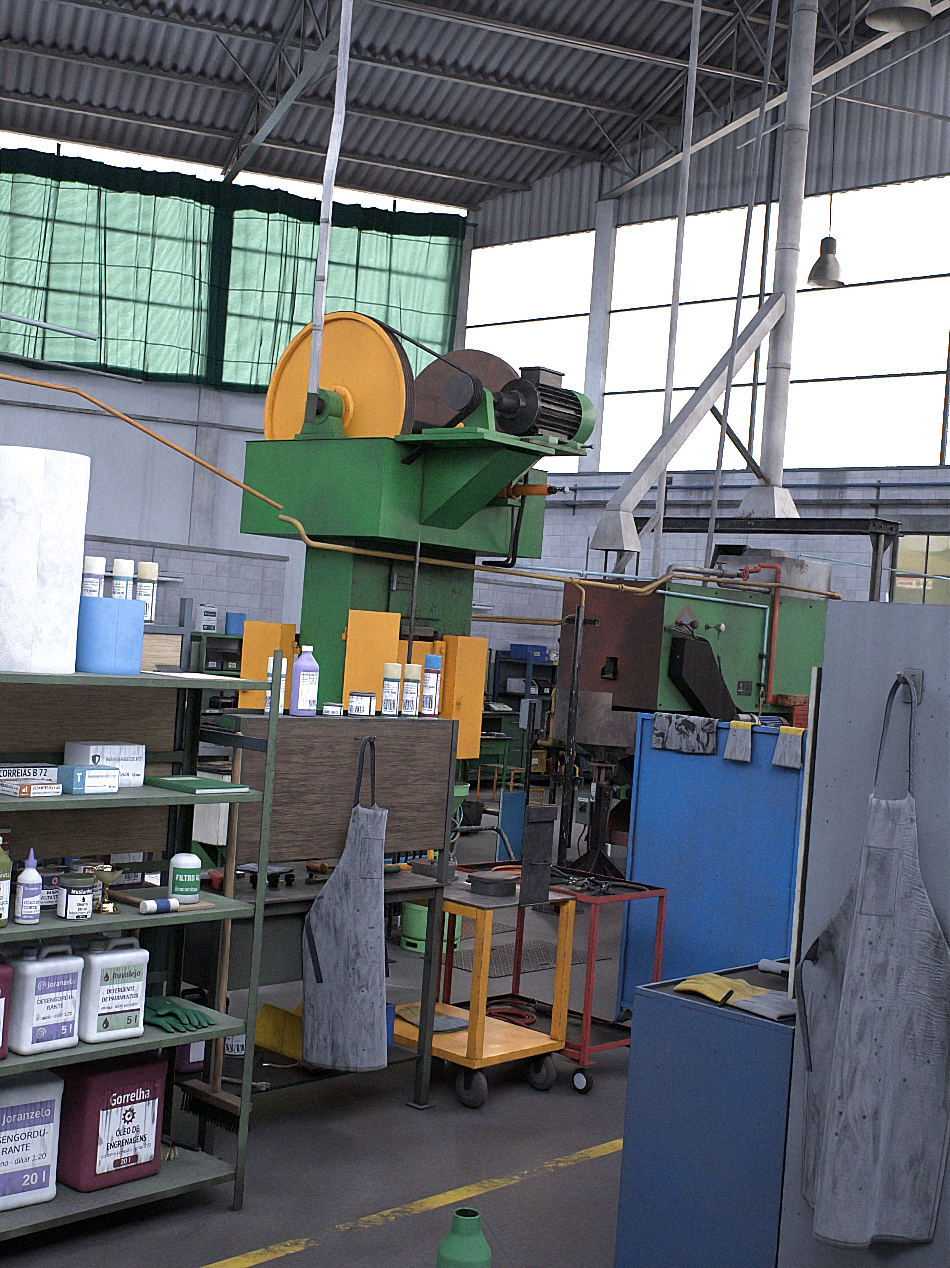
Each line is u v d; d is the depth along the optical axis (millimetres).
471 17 15261
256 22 18049
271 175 21601
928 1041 3213
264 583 16144
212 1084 5178
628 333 20636
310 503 9114
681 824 7027
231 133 20532
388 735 5655
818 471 18428
